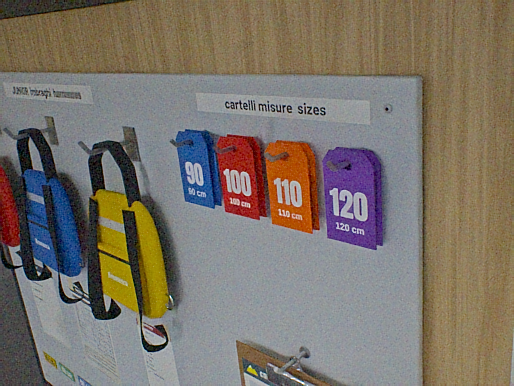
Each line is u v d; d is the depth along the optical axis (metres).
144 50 0.807
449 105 0.511
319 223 0.637
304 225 0.614
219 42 0.694
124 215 0.823
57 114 1.004
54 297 1.307
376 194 0.548
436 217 0.558
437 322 0.597
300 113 0.604
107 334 1.158
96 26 0.874
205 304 0.859
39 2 0.951
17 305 2.796
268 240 0.708
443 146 0.528
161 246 0.896
